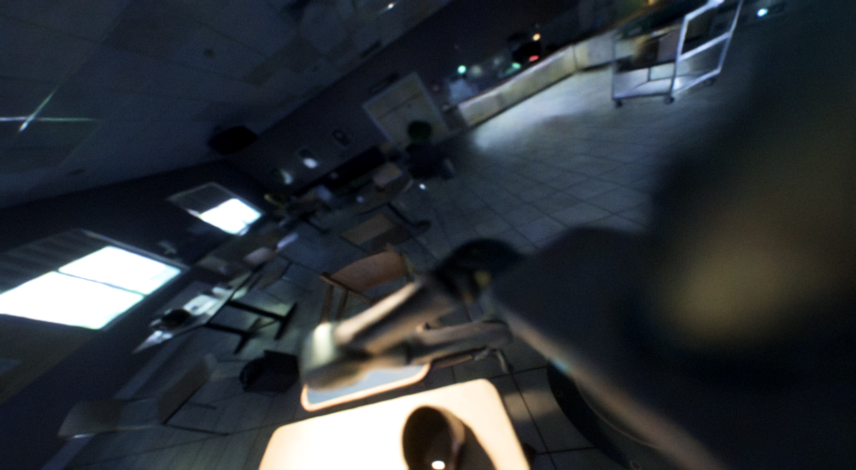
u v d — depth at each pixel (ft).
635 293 0.375
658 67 10.322
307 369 0.851
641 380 0.395
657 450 2.091
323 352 0.894
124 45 5.479
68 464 6.912
